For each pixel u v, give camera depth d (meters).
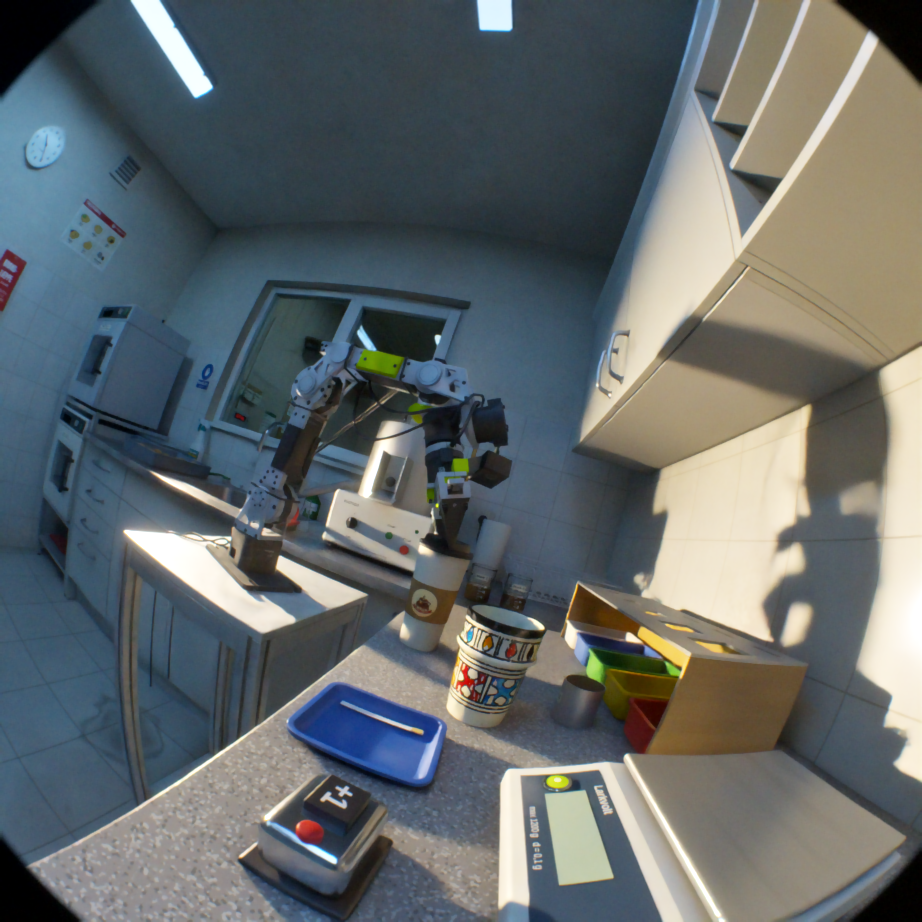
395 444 1.106
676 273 0.474
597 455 1.223
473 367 1.592
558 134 0.999
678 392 0.614
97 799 0.297
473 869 0.120
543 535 1.446
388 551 1.009
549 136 1.022
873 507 0.267
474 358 1.599
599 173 1.130
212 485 1.356
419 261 1.725
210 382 1.728
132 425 1.384
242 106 0.915
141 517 0.998
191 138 1.054
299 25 0.525
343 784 0.128
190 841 0.072
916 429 0.198
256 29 0.489
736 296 0.328
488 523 1.234
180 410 1.723
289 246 1.853
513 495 1.483
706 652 0.275
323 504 1.545
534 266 1.664
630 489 1.413
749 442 0.634
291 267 1.813
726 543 0.639
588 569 1.405
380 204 1.658
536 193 1.361
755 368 0.437
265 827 0.086
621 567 1.252
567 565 1.416
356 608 0.711
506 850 0.124
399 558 1.003
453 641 0.560
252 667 0.385
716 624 0.575
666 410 0.706
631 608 0.511
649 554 1.039
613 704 0.383
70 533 1.037
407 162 1.324
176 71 0.560
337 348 0.616
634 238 0.849
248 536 0.573
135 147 0.932
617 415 0.829
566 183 1.247
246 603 0.458
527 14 0.492
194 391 1.732
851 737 0.164
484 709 0.305
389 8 0.500
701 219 0.371
